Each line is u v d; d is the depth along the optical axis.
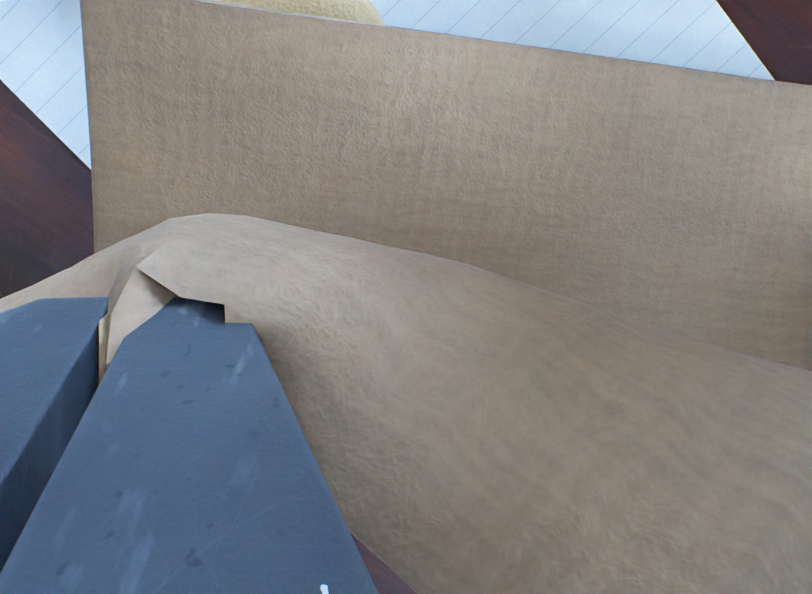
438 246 0.211
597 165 0.210
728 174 0.213
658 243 0.216
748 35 0.211
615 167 0.210
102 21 0.174
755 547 0.081
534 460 0.088
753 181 0.214
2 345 0.089
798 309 0.214
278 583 0.060
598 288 0.217
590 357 0.096
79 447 0.073
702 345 0.105
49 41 0.198
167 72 0.182
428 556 0.084
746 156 0.213
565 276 0.216
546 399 0.091
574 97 0.204
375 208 0.206
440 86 0.195
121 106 0.185
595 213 0.213
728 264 0.217
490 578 0.082
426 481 0.088
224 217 0.111
